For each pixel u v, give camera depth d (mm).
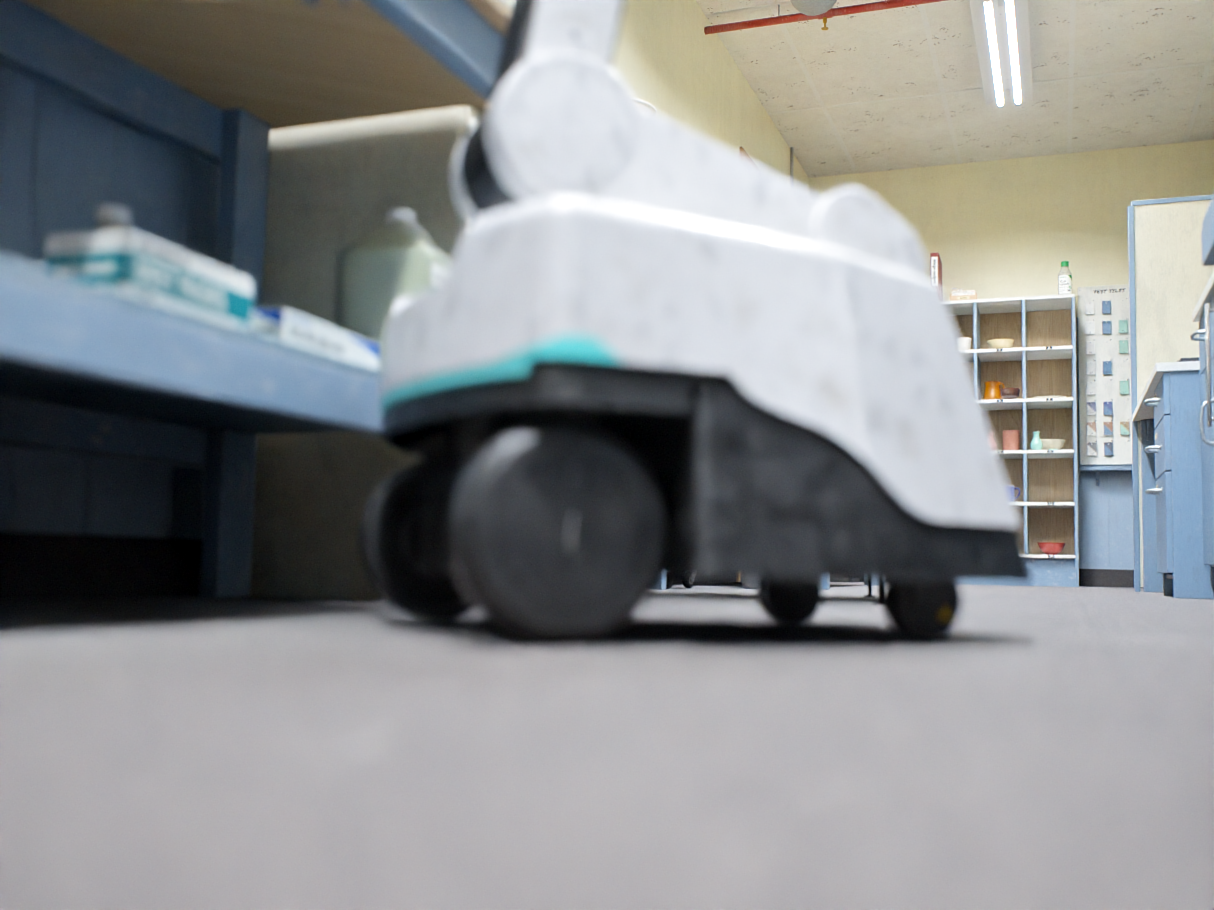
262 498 2196
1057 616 1962
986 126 6595
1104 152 6920
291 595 2157
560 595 990
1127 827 333
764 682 734
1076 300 6904
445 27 1629
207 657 835
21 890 249
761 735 502
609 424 1231
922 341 1207
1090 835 322
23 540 1778
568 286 988
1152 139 6741
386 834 307
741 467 1036
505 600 973
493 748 452
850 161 7199
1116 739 511
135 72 1922
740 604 2263
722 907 247
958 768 427
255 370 1235
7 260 944
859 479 1082
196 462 2047
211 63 1925
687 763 427
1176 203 5146
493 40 1768
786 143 6914
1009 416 6968
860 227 1271
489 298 1033
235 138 2105
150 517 2041
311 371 1327
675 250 1043
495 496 977
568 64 1194
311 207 2214
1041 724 557
